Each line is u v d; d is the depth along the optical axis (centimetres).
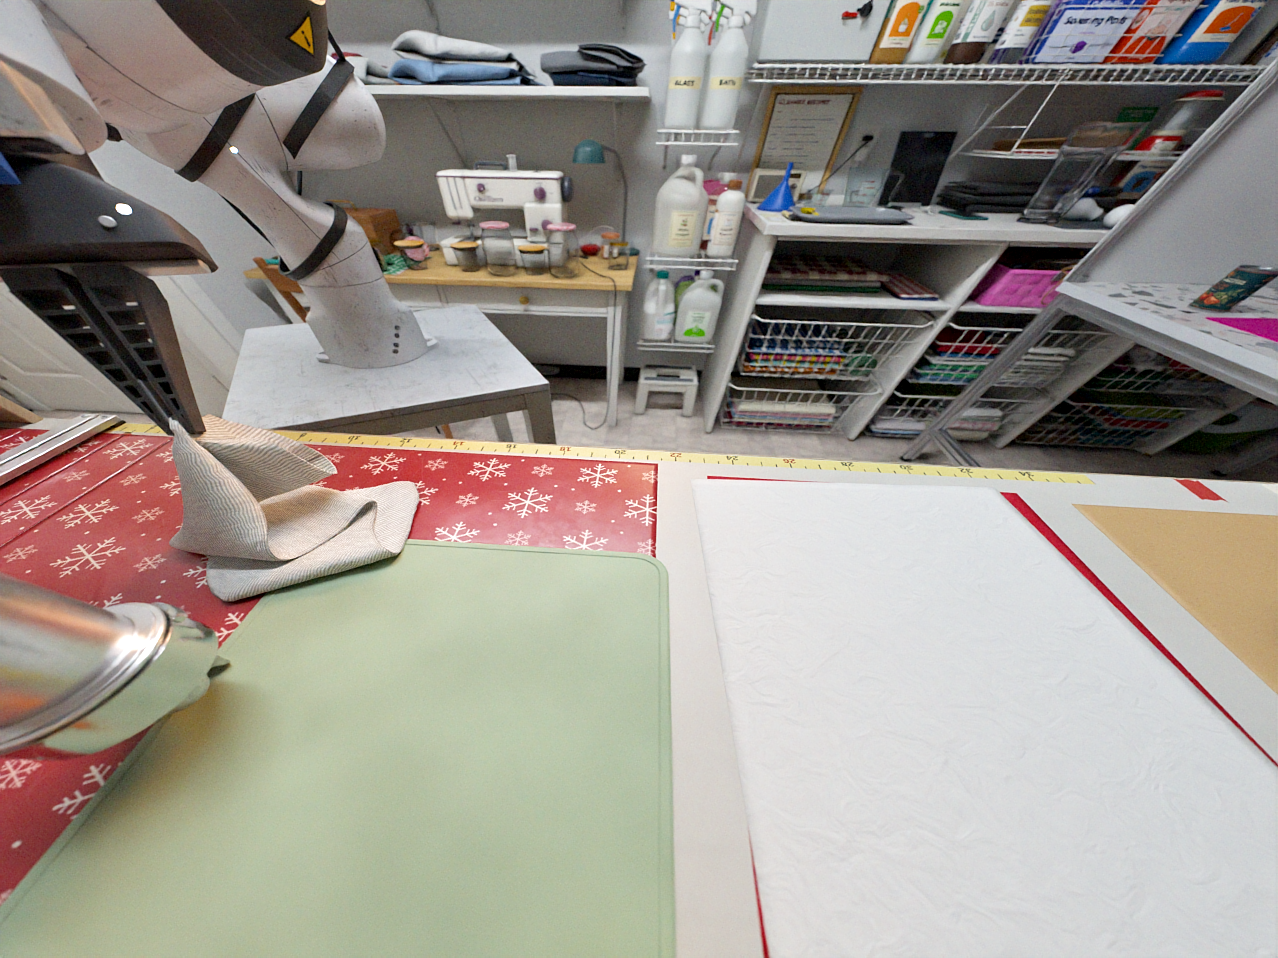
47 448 36.5
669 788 18.9
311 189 156.8
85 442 39.0
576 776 19.2
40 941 15.2
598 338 202.0
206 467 24.4
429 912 15.8
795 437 182.8
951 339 147.1
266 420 53.0
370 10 117.2
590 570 28.1
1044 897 16.3
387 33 120.7
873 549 29.9
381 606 25.9
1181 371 148.8
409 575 27.7
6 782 18.9
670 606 26.2
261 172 43.7
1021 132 127.8
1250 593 27.3
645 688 22.2
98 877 16.5
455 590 26.8
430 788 18.8
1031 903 16.2
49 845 17.3
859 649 24.1
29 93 15.0
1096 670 23.3
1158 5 91.2
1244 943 15.5
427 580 27.4
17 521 31.2
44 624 14.1
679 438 181.3
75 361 166.3
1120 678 22.9
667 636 24.5
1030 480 36.0
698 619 25.5
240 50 21.9
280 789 18.7
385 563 28.4
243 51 22.0
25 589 14.3
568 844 17.4
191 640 17.9
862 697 22.0
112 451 38.0
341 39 122.5
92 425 39.3
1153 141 112.9
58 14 20.4
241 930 15.4
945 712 21.5
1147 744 20.5
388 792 18.7
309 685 22.2
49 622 14.3
